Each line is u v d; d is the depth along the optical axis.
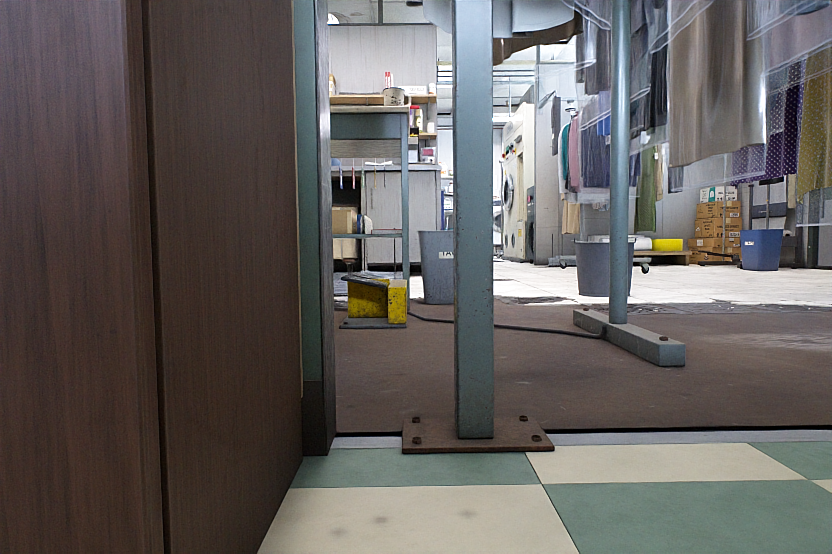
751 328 1.619
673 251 5.655
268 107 0.521
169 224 0.303
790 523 0.505
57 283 0.271
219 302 0.381
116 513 0.279
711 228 5.685
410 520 0.518
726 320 1.785
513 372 1.106
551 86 6.000
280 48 0.573
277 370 0.544
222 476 0.383
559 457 0.665
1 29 0.263
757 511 0.528
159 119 0.293
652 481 0.596
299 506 0.548
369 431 0.767
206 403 0.355
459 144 0.684
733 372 1.084
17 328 0.272
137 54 0.274
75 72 0.265
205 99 0.360
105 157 0.268
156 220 0.290
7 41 0.264
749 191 5.143
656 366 1.143
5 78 0.265
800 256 4.858
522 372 1.105
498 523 0.511
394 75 4.895
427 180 4.241
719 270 4.704
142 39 0.279
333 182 4.902
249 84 0.460
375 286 1.715
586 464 0.643
